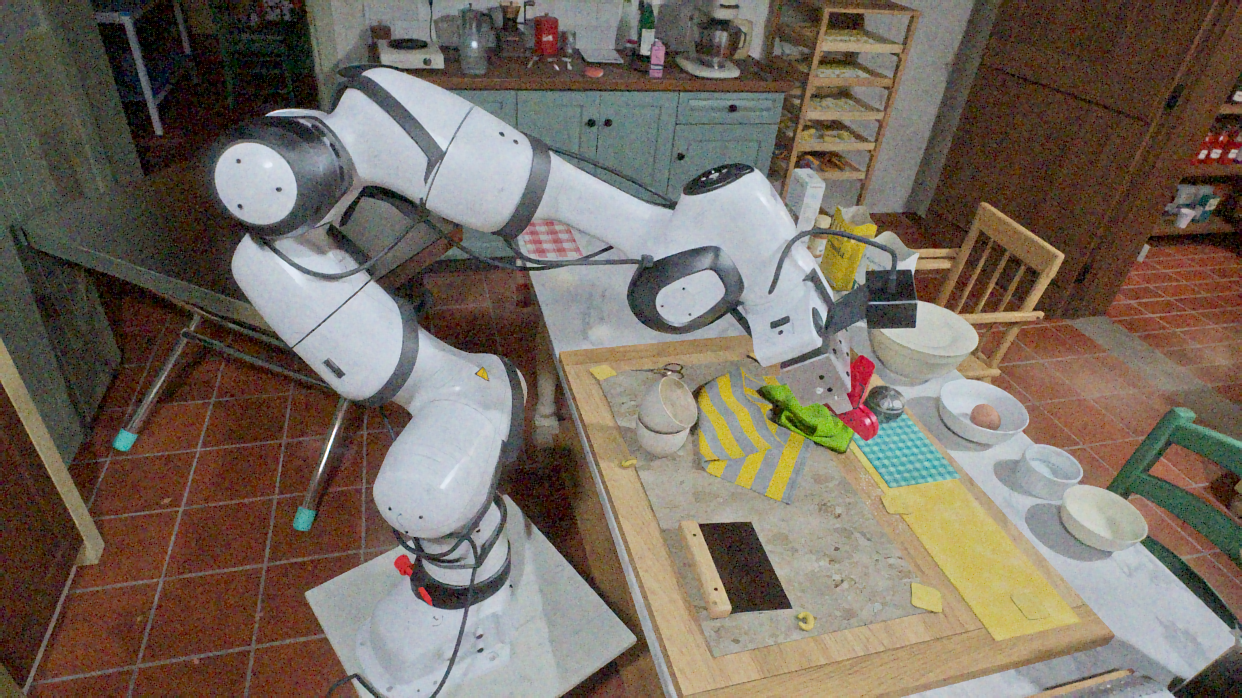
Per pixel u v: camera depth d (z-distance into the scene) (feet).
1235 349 10.965
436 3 10.094
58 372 6.886
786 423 3.957
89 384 7.503
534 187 2.256
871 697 2.756
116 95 11.125
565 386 4.351
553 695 3.032
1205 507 4.420
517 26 10.116
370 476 7.423
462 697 2.994
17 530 5.140
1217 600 4.379
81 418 7.263
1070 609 3.148
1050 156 10.865
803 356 2.424
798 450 3.826
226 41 15.605
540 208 2.449
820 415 3.992
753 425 3.957
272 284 2.267
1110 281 11.056
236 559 6.464
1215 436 4.358
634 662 5.252
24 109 6.674
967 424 4.004
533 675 3.098
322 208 2.088
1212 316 11.796
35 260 6.645
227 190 1.977
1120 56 9.693
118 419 7.815
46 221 6.288
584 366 4.353
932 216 13.209
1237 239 14.599
